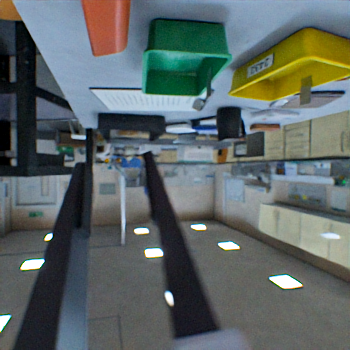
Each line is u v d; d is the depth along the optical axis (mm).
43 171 1096
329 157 2909
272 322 2447
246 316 2543
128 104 730
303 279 3400
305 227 3614
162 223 77
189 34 315
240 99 686
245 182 5711
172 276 65
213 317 58
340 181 3042
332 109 797
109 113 860
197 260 4068
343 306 2743
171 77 486
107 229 6064
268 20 319
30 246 4735
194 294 62
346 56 353
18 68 990
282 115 818
